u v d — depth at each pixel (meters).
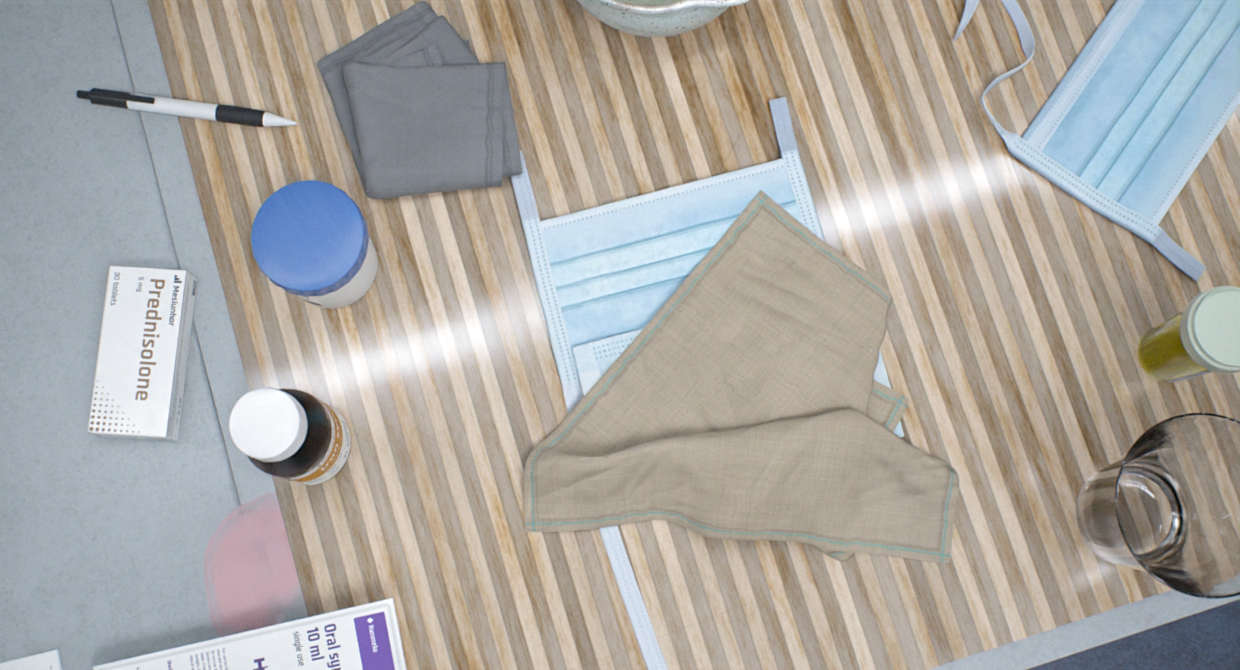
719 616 0.745
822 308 0.758
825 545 0.742
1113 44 0.800
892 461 0.740
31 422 0.767
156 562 0.753
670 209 0.779
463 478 0.759
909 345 0.772
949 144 0.793
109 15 0.811
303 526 0.754
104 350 0.753
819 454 0.728
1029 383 0.767
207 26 0.807
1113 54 0.798
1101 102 0.793
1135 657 1.619
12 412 0.768
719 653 0.741
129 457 0.764
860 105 0.797
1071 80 0.796
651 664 0.739
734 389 0.752
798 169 0.781
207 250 0.785
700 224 0.779
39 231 0.787
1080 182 0.783
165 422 0.746
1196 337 0.686
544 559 0.750
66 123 0.799
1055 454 0.760
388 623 0.715
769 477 0.726
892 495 0.748
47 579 0.752
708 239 0.779
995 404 0.765
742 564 0.750
